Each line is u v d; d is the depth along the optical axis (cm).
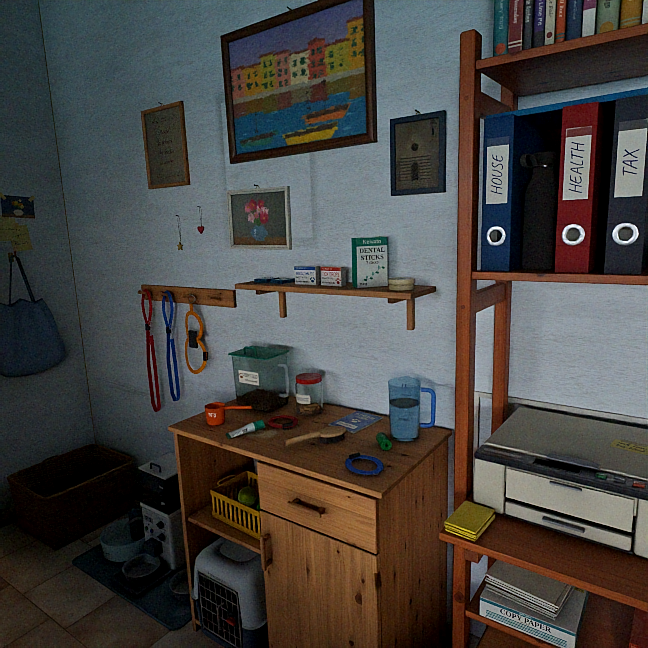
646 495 95.3
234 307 203.4
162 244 225.0
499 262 110.1
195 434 160.6
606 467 104.4
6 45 237.7
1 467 251.1
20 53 242.8
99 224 250.6
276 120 175.7
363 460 138.8
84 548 233.5
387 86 151.2
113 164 235.5
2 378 248.1
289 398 190.8
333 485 130.1
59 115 254.3
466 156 108.3
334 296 175.8
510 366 144.5
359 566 129.0
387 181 156.6
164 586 206.0
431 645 160.8
